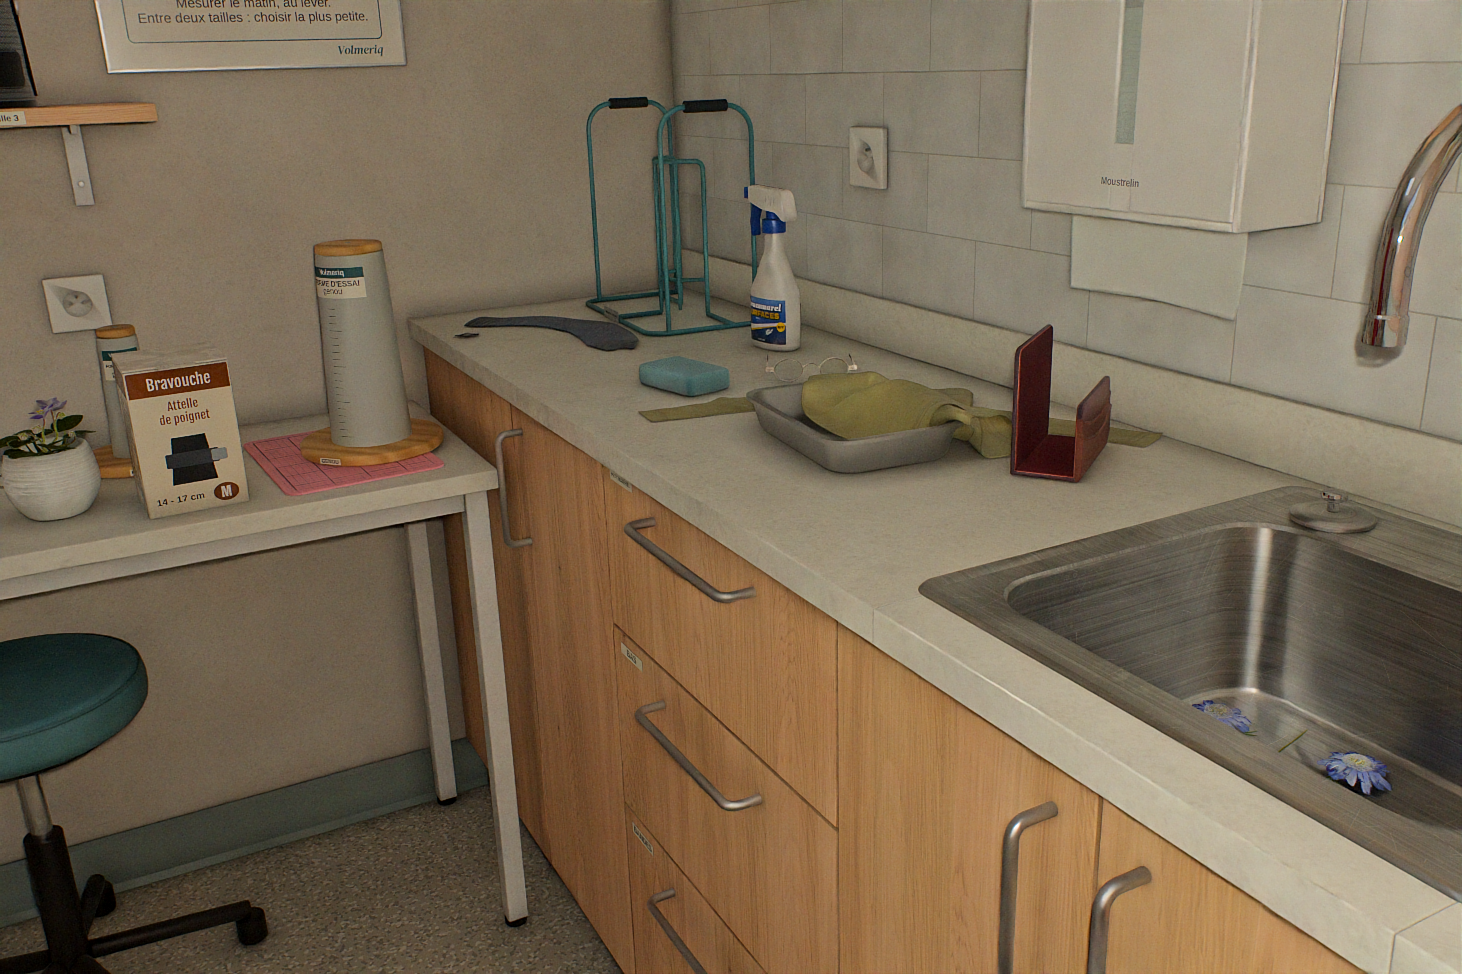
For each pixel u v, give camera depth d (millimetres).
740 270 2077
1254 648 1081
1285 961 660
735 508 1142
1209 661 1083
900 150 1644
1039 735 776
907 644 891
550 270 2180
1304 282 1140
